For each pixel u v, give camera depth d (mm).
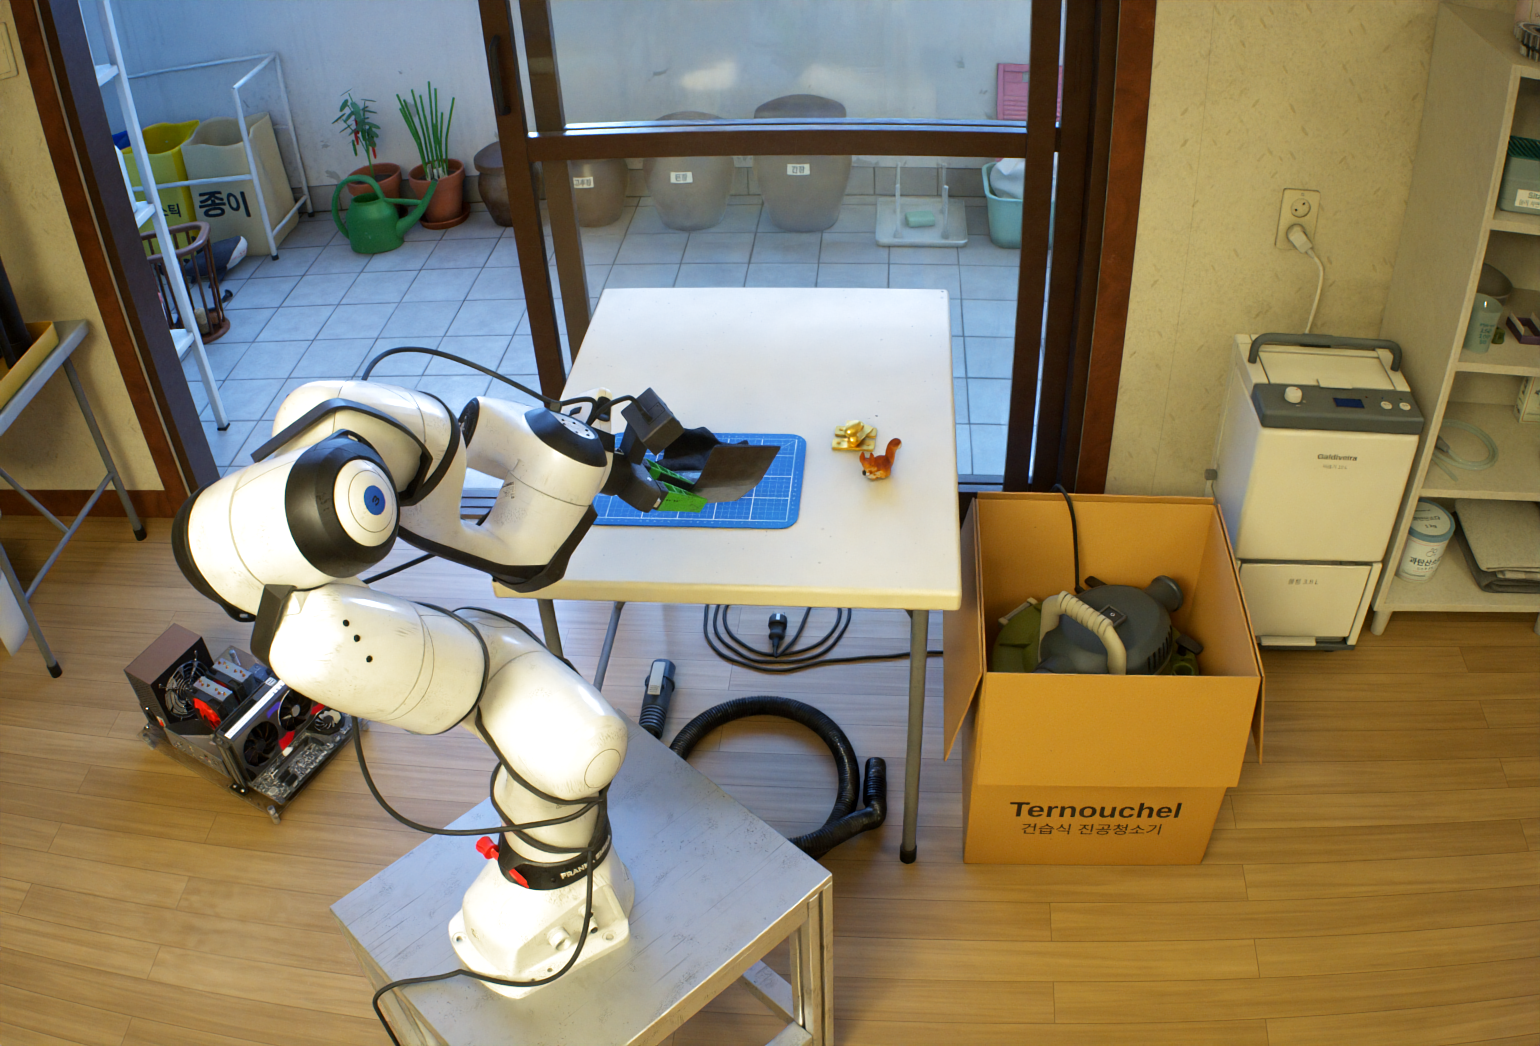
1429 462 2153
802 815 2139
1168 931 1904
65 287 2484
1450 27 1774
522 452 1317
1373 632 2365
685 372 2055
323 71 3834
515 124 2212
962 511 2683
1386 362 2075
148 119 3975
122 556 2783
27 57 2121
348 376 3315
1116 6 1937
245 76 3596
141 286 2535
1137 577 2123
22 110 2206
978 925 1946
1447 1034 1684
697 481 1536
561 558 1345
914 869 2038
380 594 1053
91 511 2901
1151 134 2067
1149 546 2077
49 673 2489
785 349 2092
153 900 2036
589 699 1177
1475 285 1813
